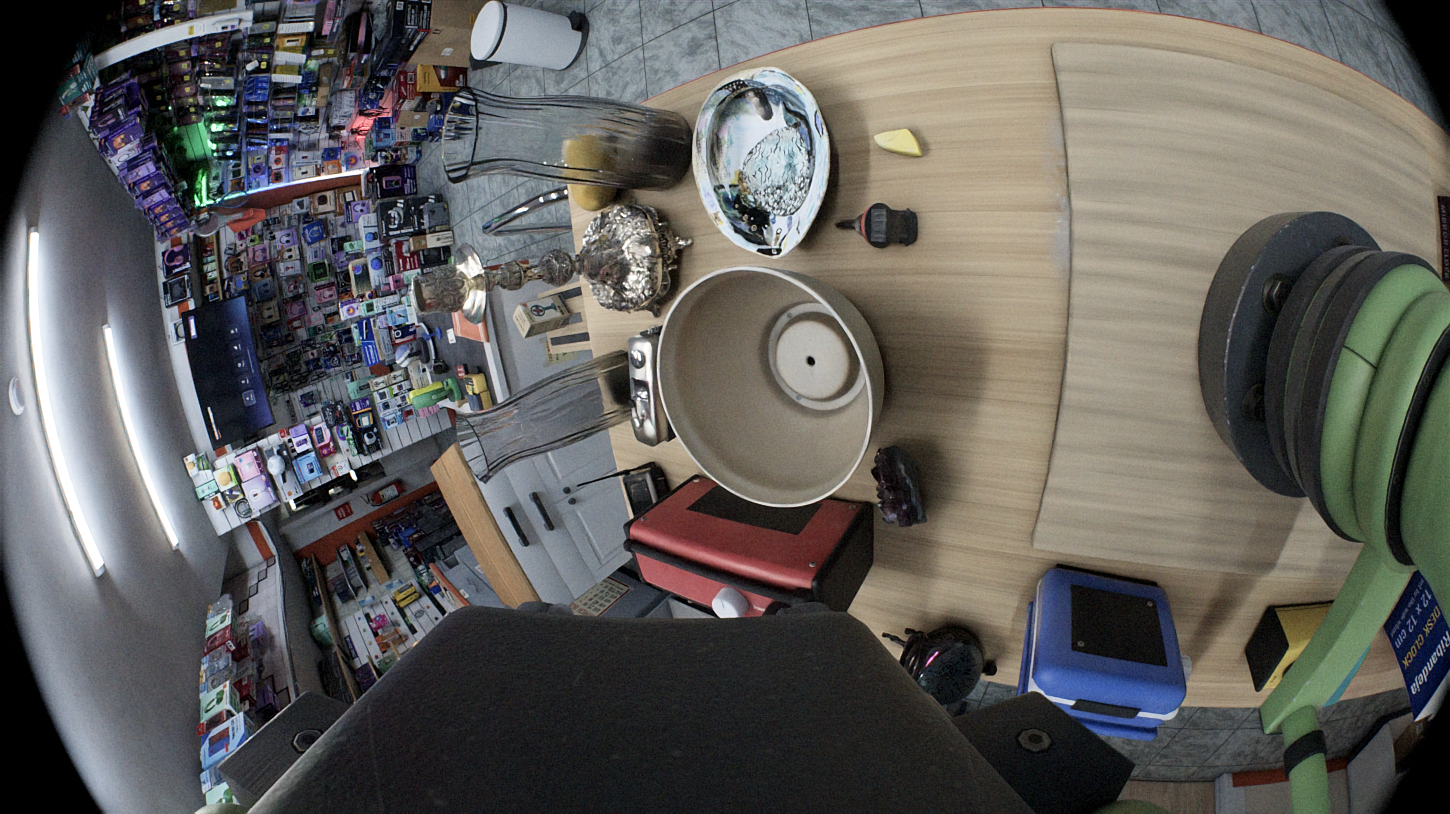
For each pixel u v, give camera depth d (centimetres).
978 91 22.0
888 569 39.2
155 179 63.3
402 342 258.1
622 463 56.5
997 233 25.2
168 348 137.6
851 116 27.4
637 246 36.7
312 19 85.6
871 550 38.2
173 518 98.9
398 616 258.8
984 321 27.8
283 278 252.2
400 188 259.1
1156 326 19.8
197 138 103.7
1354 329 5.5
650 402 38.9
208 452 175.3
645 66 131.2
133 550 51.5
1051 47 17.5
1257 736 63.4
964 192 25.4
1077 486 26.0
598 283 38.1
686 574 36.8
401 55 141.5
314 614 245.7
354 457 264.1
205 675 64.5
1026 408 27.9
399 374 274.0
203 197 140.0
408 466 387.1
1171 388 20.2
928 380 31.5
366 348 239.5
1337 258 6.7
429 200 239.4
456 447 139.8
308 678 147.0
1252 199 12.9
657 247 36.9
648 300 39.3
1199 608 22.0
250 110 112.2
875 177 28.4
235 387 165.0
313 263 267.2
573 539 166.0
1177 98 13.7
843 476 26.6
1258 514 17.1
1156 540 22.9
